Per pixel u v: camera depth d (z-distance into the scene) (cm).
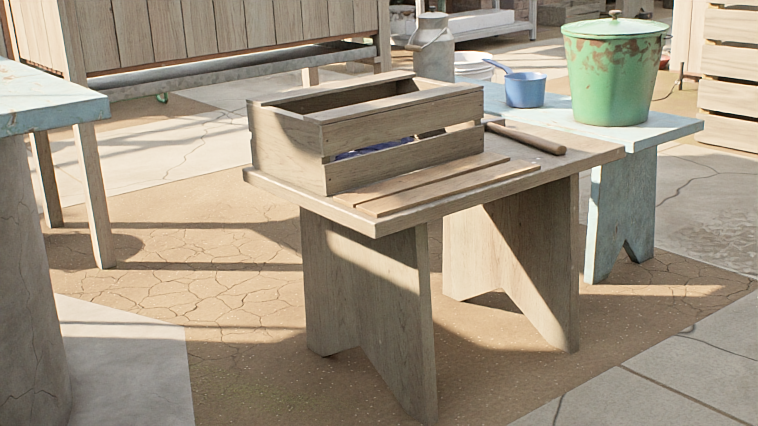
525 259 210.5
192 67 310.6
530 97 255.2
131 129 445.2
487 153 191.7
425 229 167.9
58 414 180.5
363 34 310.7
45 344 175.5
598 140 201.3
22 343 165.2
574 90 235.3
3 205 159.2
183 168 371.9
